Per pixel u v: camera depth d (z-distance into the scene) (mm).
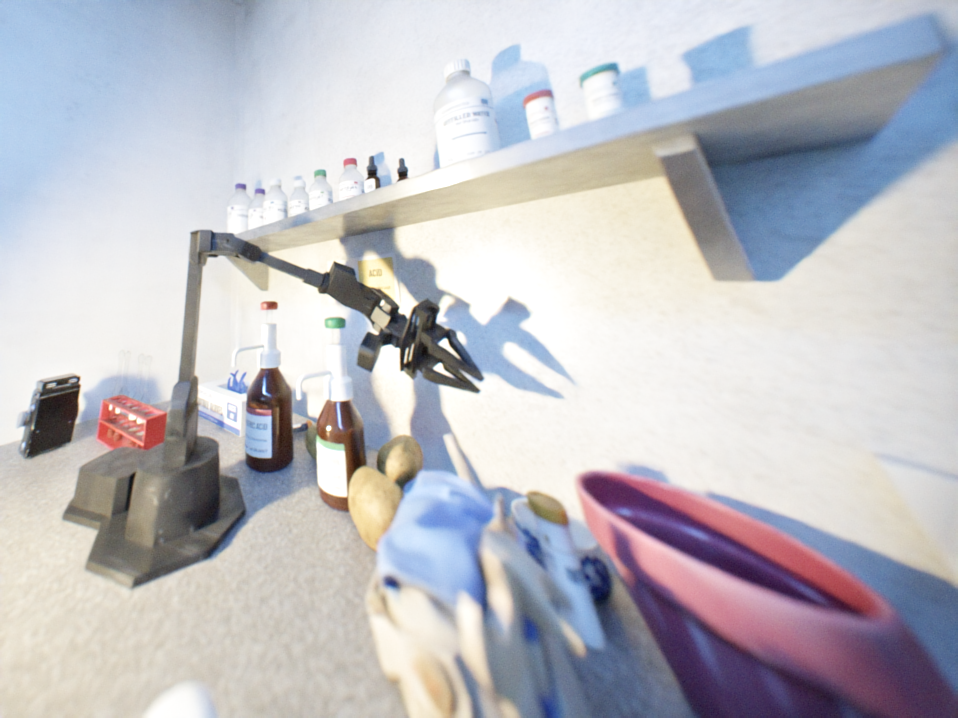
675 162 358
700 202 375
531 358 562
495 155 435
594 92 429
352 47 1002
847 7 420
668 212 472
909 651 283
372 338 529
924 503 356
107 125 1177
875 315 385
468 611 244
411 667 276
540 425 546
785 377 409
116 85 1224
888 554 381
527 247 583
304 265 1053
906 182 385
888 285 383
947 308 369
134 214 1174
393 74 865
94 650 370
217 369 1254
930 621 374
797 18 437
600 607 410
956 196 373
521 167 418
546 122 463
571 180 476
